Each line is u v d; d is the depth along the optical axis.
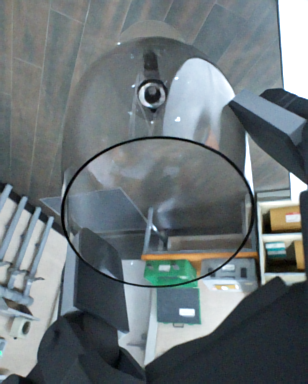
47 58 1.494
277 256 2.156
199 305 2.392
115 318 0.096
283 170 1.993
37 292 2.843
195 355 0.053
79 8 1.270
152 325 2.533
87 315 0.089
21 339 2.625
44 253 2.975
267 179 2.095
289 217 2.090
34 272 2.725
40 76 1.592
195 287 2.582
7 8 1.308
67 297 0.091
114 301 0.101
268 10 1.187
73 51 1.444
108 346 0.087
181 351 0.056
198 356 0.052
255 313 0.051
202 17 1.240
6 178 2.516
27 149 2.143
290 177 0.681
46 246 3.009
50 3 1.268
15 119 1.895
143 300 2.781
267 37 1.276
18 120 1.900
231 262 2.159
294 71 0.462
